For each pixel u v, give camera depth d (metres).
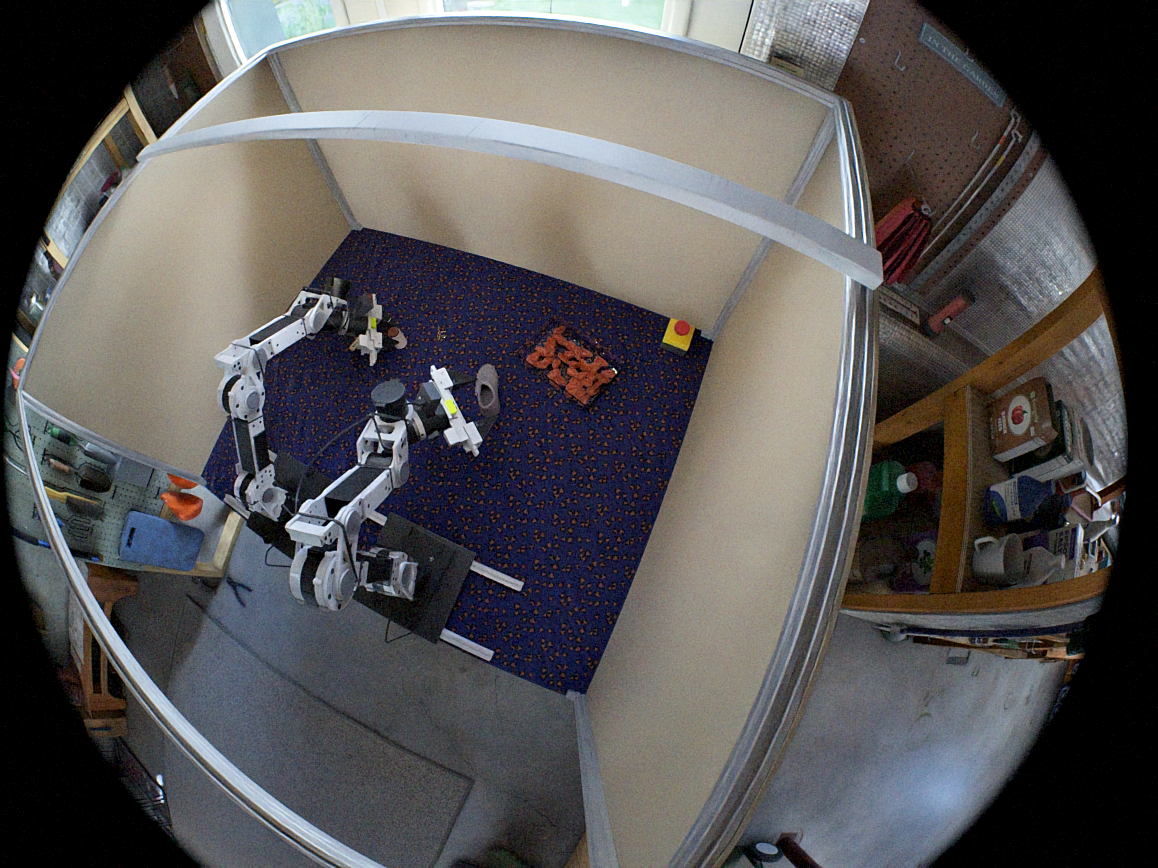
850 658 1.598
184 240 0.648
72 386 0.456
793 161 0.544
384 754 1.463
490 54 0.546
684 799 0.237
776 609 0.268
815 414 0.329
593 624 0.869
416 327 1.091
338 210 1.113
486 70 0.582
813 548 0.226
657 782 0.295
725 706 0.267
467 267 1.154
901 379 1.024
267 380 1.045
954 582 0.629
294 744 1.438
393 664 1.608
